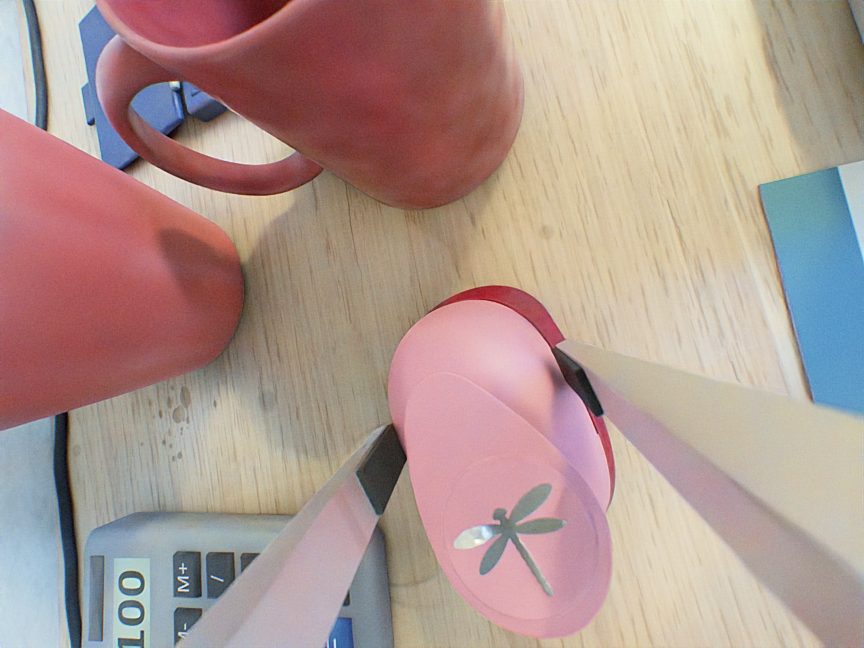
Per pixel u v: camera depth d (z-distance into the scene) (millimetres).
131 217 136
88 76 231
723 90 132
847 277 118
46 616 215
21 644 206
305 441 174
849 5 124
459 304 131
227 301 177
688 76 136
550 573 87
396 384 121
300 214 183
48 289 109
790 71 127
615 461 135
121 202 134
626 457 134
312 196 182
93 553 183
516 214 151
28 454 222
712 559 124
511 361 110
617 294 138
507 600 89
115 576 178
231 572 161
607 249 140
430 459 99
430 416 101
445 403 101
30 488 220
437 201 154
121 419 211
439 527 96
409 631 153
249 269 190
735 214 129
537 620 87
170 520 182
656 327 134
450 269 158
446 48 92
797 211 122
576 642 135
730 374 126
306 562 65
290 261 183
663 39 139
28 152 112
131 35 79
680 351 131
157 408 203
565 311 143
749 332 125
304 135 101
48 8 256
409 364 120
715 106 133
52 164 117
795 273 122
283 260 184
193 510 191
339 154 112
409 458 101
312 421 173
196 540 168
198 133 208
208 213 202
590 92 146
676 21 138
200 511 190
